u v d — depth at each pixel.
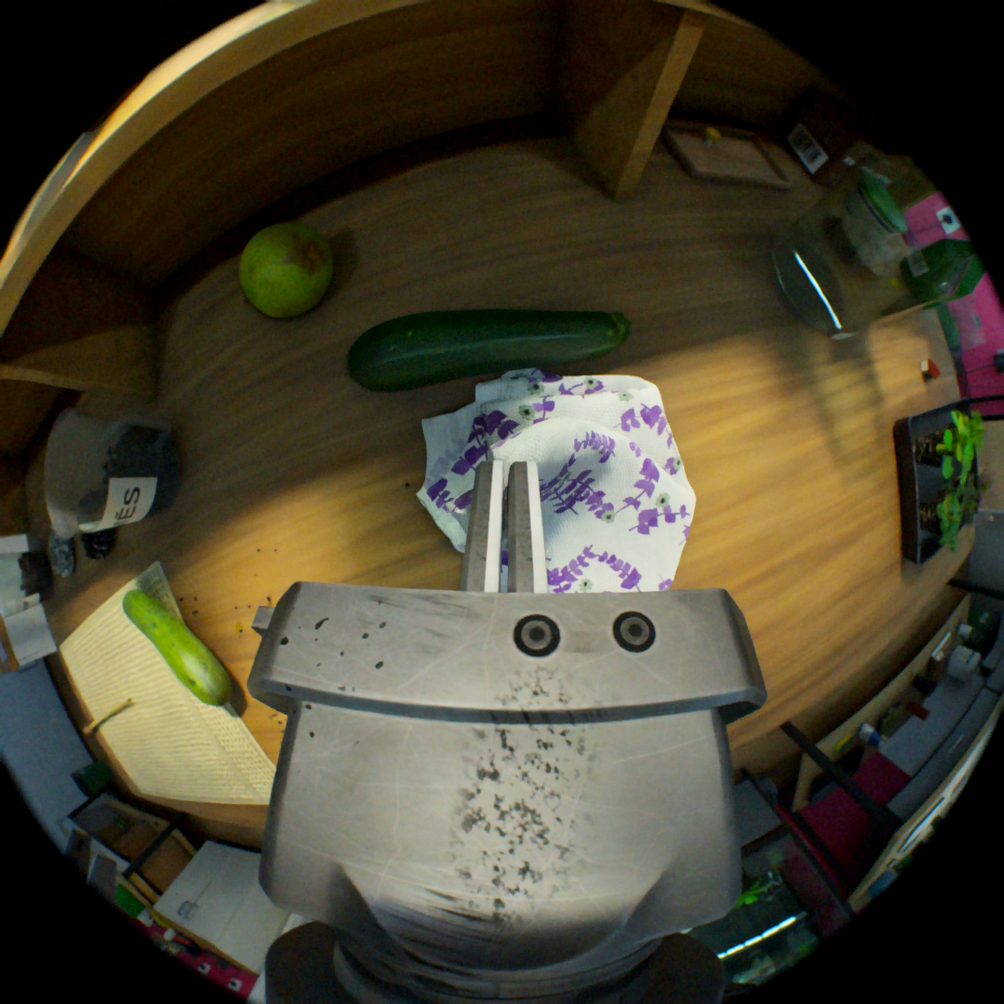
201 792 0.301
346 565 0.266
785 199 0.220
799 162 0.208
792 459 0.244
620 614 0.062
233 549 0.271
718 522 0.251
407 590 0.067
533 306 0.246
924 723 0.810
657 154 0.226
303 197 0.245
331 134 0.194
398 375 0.215
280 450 0.263
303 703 0.053
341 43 0.101
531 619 0.062
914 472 0.207
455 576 0.263
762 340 0.238
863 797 0.543
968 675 0.667
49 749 1.026
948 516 0.183
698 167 0.221
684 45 0.067
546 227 0.240
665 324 0.242
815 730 1.166
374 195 0.243
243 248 0.251
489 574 0.083
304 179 0.235
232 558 0.272
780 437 0.243
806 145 0.178
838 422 0.238
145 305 0.245
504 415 0.226
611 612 0.063
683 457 0.249
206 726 0.287
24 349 0.101
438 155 0.238
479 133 0.233
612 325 0.215
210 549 0.272
